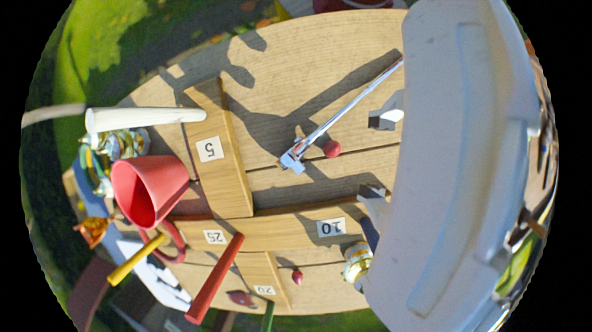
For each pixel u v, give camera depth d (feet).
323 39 0.616
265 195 0.828
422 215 0.215
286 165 0.644
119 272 0.526
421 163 0.228
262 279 0.905
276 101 0.709
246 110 0.732
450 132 0.177
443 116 0.187
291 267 0.944
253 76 0.690
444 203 0.180
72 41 2.942
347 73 0.643
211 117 0.684
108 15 2.601
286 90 0.692
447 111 0.179
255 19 2.688
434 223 0.191
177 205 0.925
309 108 0.701
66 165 4.901
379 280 0.275
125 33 2.911
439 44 0.171
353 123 0.694
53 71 3.449
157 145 0.836
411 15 0.205
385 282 0.259
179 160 0.822
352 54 0.618
